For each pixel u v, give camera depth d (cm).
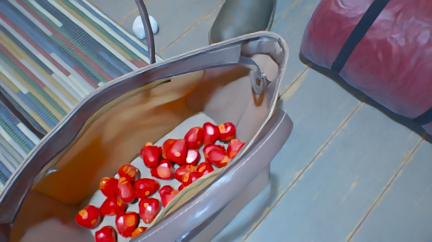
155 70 44.0
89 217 53.6
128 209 58.3
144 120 55.1
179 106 58.2
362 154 62.7
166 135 64.2
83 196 57.3
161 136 63.2
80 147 46.5
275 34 45.0
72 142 43.8
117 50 72.1
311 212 58.2
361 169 61.4
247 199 56.1
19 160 61.6
